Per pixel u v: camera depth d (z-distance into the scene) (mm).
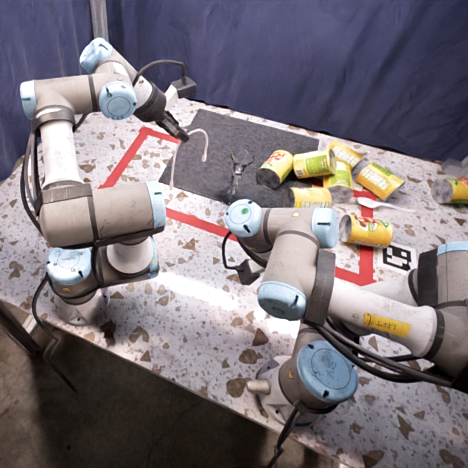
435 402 688
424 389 703
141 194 479
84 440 1379
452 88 971
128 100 544
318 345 563
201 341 761
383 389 703
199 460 1342
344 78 1072
